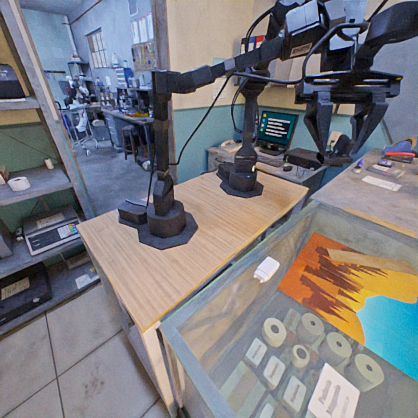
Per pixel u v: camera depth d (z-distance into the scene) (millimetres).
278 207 776
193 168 2190
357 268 528
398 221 711
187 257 552
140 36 3269
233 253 573
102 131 4978
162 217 575
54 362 1110
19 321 1205
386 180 1009
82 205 1153
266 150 2038
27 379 1046
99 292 1477
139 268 518
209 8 1546
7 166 1155
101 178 3174
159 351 489
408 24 209
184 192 871
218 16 1624
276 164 1680
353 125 332
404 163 1225
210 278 532
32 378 1049
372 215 741
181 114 1790
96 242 599
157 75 374
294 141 1961
